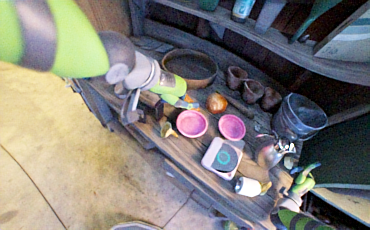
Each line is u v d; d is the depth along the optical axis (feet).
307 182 1.411
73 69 0.415
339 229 2.213
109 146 4.723
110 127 4.537
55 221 3.408
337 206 1.602
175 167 1.878
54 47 0.335
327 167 1.566
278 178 1.772
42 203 3.581
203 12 1.621
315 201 2.566
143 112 1.761
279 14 1.731
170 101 1.082
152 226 3.219
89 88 3.067
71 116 5.119
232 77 2.200
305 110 1.890
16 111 4.982
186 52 2.700
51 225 3.364
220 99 2.051
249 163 1.852
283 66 2.100
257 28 1.560
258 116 2.257
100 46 0.435
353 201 1.635
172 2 1.734
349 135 1.649
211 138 1.978
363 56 1.246
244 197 1.628
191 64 2.710
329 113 1.717
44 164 4.103
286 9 1.678
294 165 1.885
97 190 3.986
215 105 2.055
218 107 2.062
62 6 0.338
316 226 0.958
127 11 2.893
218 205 1.766
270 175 1.787
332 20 1.577
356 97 1.495
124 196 4.030
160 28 2.818
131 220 3.710
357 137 1.569
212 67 2.642
